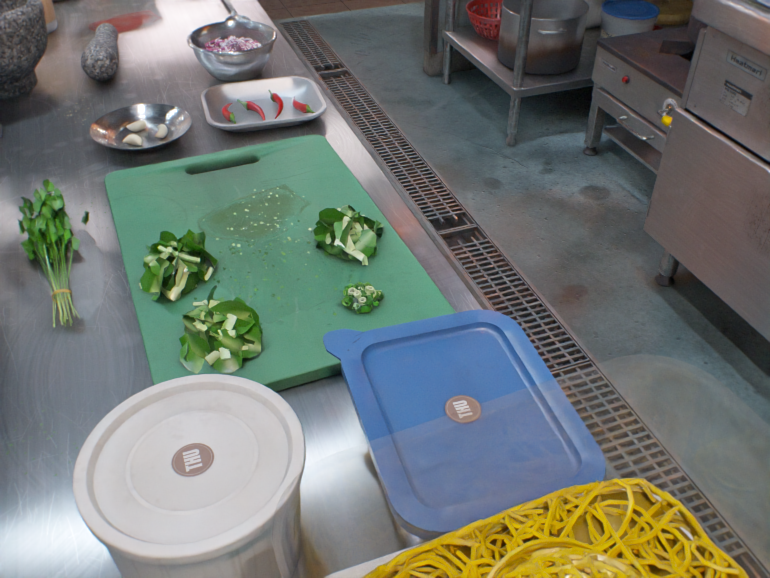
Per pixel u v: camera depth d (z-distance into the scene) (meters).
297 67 1.155
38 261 0.769
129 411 0.479
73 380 0.639
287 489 0.430
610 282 2.115
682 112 1.801
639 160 2.474
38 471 0.565
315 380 0.640
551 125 2.859
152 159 0.933
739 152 1.654
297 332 0.666
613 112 2.446
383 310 0.689
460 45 2.905
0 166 0.918
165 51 1.203
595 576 0.280
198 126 1.002
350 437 0.592
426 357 0.558
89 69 1.084
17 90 1.069
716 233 1.777
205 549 0.401
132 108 1.002
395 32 3.608
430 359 0.557
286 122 0.984
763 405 1.757
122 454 0.456
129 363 0.655
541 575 0.284
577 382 1.815
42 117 1.021
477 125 2.857
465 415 0.513
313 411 0.613
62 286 0.715
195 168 0.901
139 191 0.848
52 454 0.578
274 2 3.937
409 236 0.805
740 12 1.548
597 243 2.261
